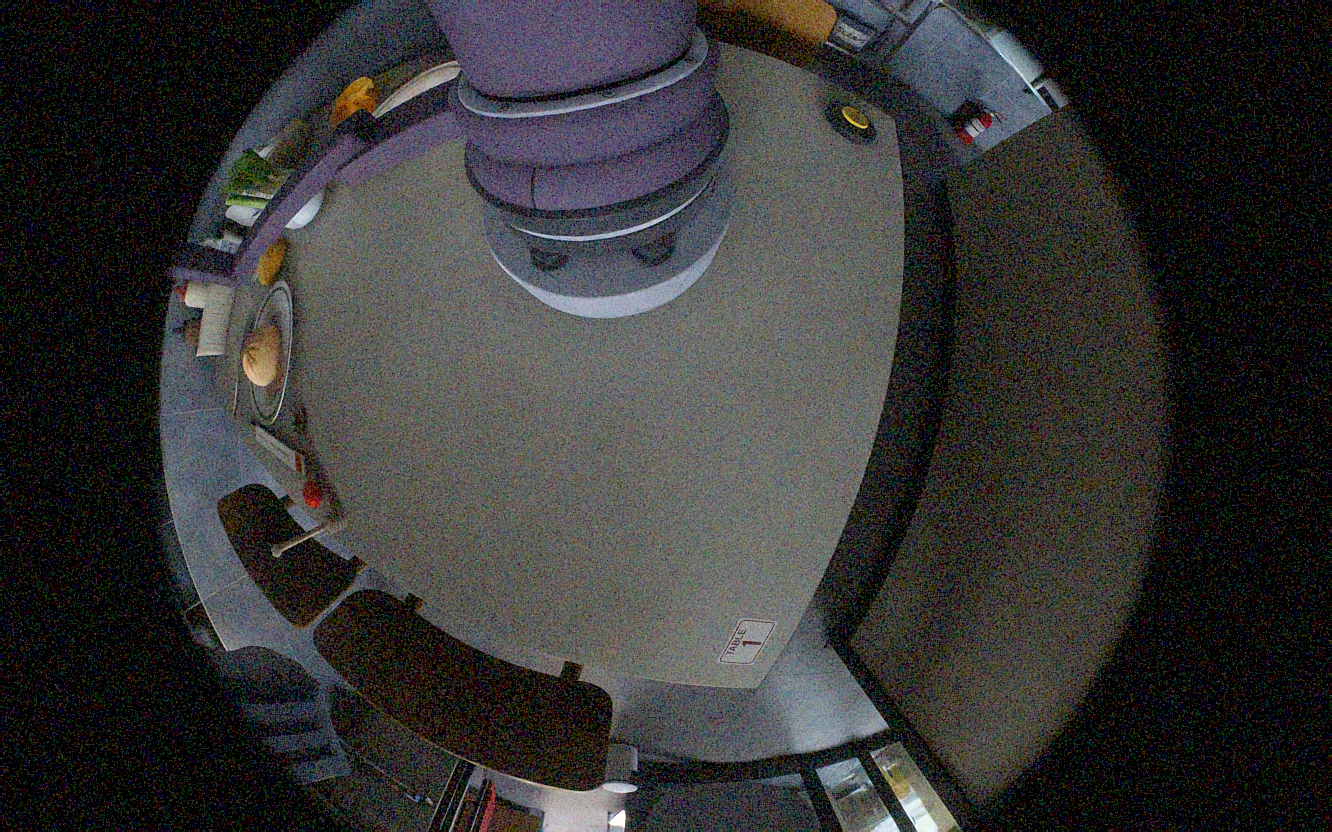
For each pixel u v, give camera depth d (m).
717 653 0.243
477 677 0.321
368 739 0.471
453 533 0.226
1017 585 0.391
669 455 0.228
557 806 1.180
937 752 0.285
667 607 0.237
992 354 0.690
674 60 0.064
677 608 0.237
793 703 1.102
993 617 0.424
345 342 0.208
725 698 1.074
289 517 0.331
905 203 0.941
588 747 0.264
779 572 0.239
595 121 0.069
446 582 0.229
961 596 0.582
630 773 0.888
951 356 0.910
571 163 0.088
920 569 0.807
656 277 0.172
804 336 0.225
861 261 0.222
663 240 0.162
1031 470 0.468
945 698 0.416
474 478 0.223
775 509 0.234
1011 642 0.314
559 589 0.232
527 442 0.223
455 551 0.227
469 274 0.211
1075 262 0.250
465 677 0.311
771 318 0.223
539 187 0.097
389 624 0.307
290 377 0.204
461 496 0.224
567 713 0.315
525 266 0.168
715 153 0.109
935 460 0.907
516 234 0.139
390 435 0.217
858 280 0.223
